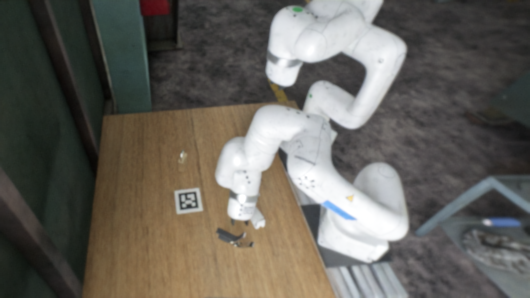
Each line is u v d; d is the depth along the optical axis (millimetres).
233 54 3061
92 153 1635
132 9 1873
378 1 711
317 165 604
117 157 1139
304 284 857
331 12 643
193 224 966
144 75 2215
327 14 647
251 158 763
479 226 1705
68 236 1232
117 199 1023
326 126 677
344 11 629
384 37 728
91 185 1680
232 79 2791
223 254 906
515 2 3638
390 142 2302
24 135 921
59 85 1297
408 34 3318
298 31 603
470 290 1677
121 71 2164
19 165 872
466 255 1783
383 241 819
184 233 946
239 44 3184
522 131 2399
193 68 2897
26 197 897
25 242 807
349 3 662
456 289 1672
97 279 859
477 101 2611
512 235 1692
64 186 1235
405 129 2393
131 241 929
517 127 2425
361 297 829
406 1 3817
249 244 889
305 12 617
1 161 780
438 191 2033
